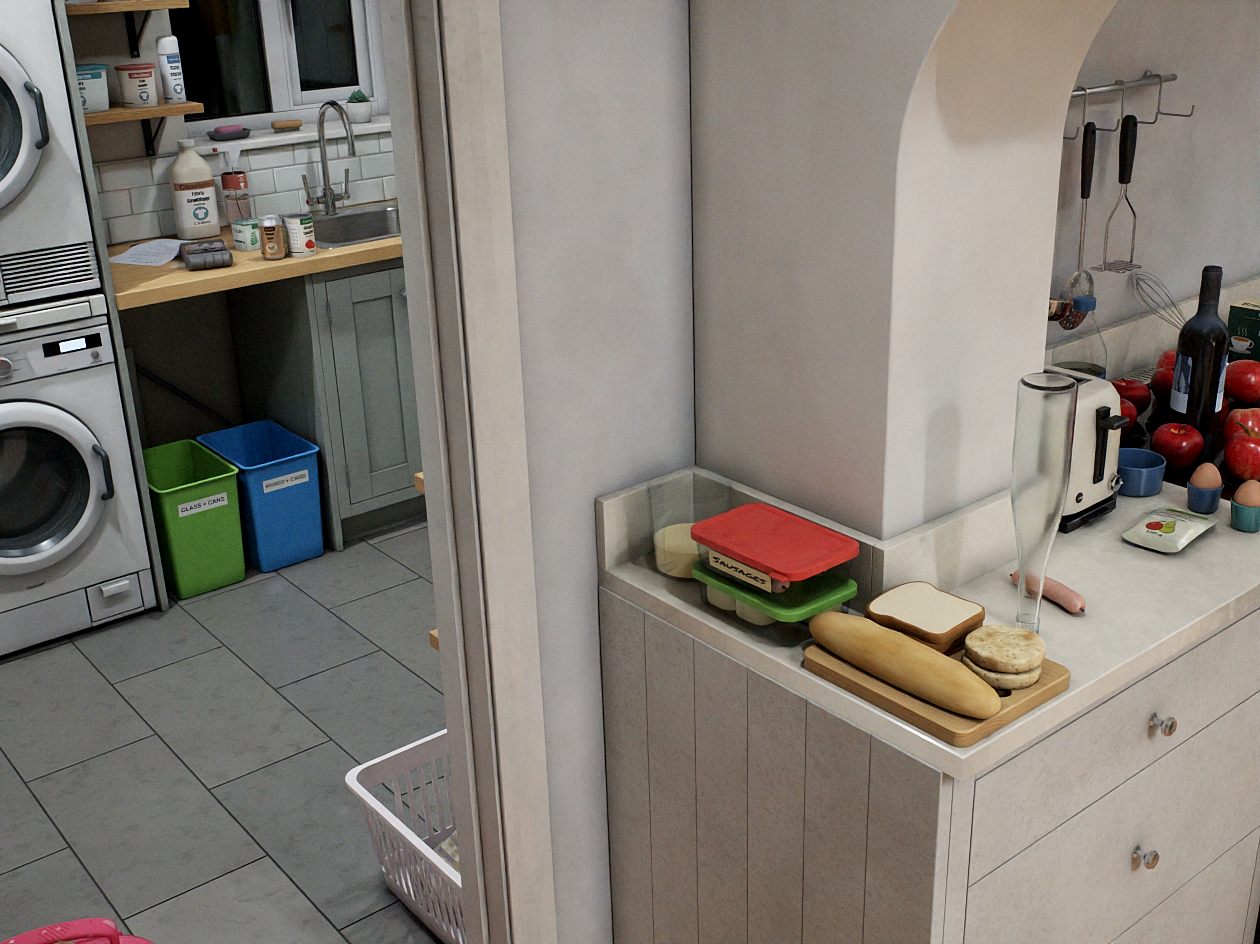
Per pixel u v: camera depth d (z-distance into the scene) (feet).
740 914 6.020
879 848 5.176
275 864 9.106
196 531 12.601
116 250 13.054
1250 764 6.534
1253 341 8.566
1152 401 8.073
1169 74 8.043
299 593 12.797
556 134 5.444
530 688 6.080
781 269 5.649
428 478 5.925
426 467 5.914
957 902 5.128
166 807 9.724
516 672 6.014
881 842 5.158
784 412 5.857
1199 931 6.696
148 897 8.820
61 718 10.875
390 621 12.226
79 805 9.778
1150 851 5.924
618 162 5.675
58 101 10.827
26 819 9.642
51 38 10.671
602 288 5.801
